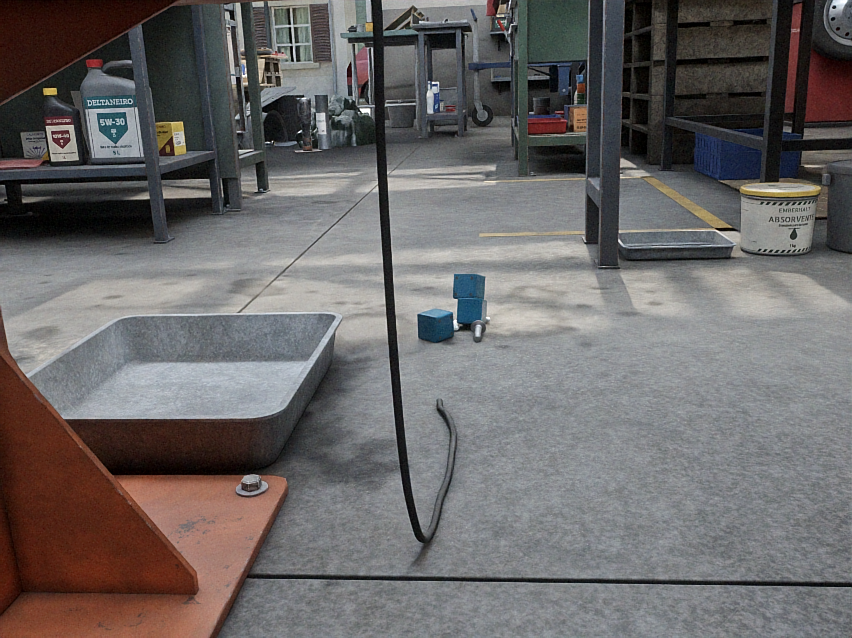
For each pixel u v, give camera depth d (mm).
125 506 689
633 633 656
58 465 683
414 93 9530
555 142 3613
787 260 1886
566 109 4095
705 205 2691
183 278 1954
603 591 710
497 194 3138
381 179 626
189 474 957
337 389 1204
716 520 814
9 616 689
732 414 1062
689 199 2828
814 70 5738
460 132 6295
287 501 886
